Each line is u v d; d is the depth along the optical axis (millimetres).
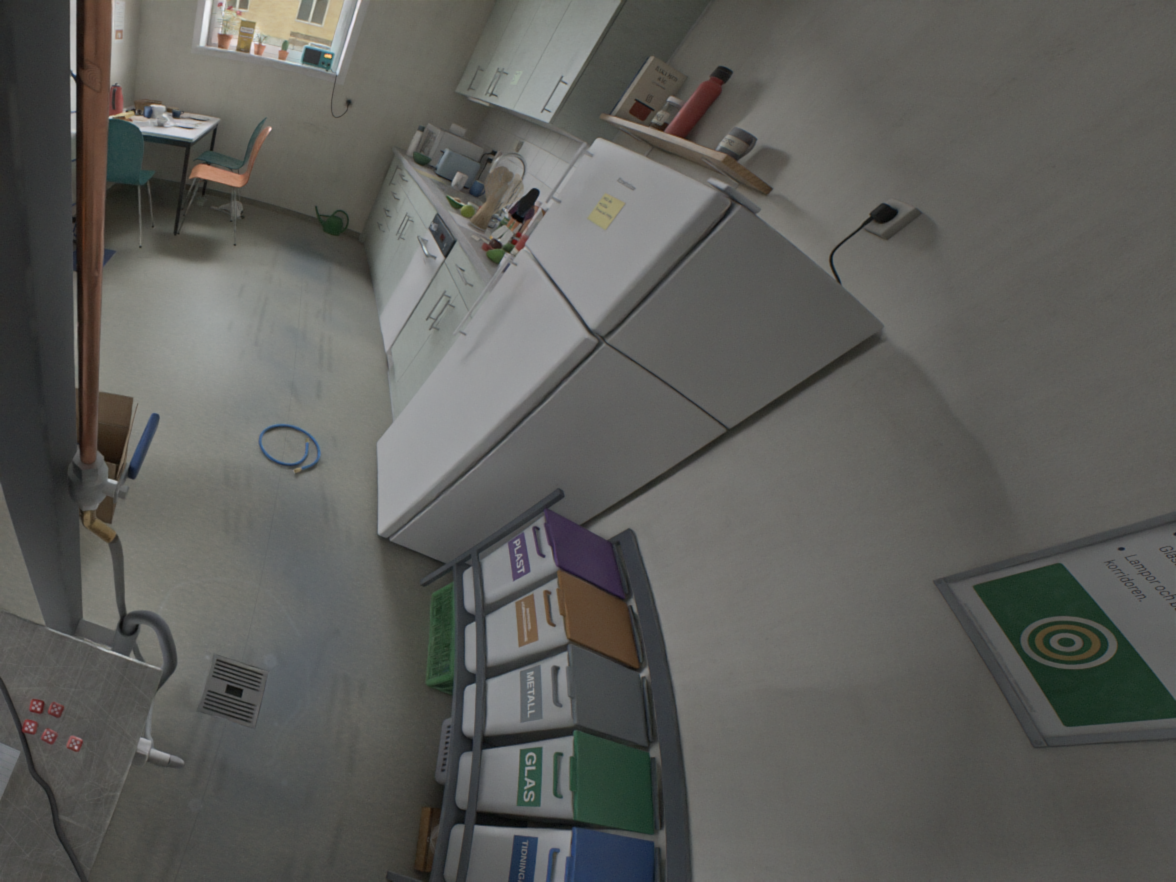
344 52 1895
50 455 338
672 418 617
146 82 2569
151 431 420
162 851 1065
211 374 1976
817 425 352
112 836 1083
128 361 1992
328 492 1674
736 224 301
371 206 2825
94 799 421
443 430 1214
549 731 741
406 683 1304
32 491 393
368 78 1987
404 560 1537
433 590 1478
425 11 1455
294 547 1545
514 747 803
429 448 1287
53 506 405
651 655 671
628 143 794
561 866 528
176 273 2456
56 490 389
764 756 361
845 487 300
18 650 497
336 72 2038
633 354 583
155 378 1940
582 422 778
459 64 1631
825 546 330
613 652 716
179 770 1178
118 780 432
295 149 2682
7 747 443
